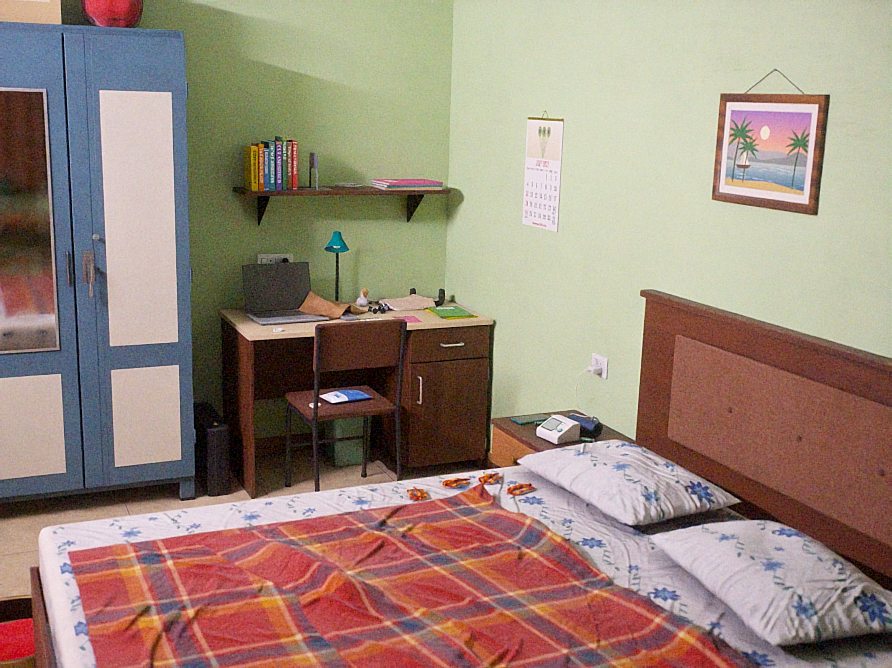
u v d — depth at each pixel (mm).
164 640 2371
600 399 4202
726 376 3382
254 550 2820
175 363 4471
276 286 4921
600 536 3022
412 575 2724
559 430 3904
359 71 5049
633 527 3093
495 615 2525
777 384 3171
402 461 5017
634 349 3966
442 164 5329
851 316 2986
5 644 3298
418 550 2867
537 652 2362
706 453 3500
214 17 4721
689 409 3567
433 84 5217
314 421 4390
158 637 2370
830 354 2974
